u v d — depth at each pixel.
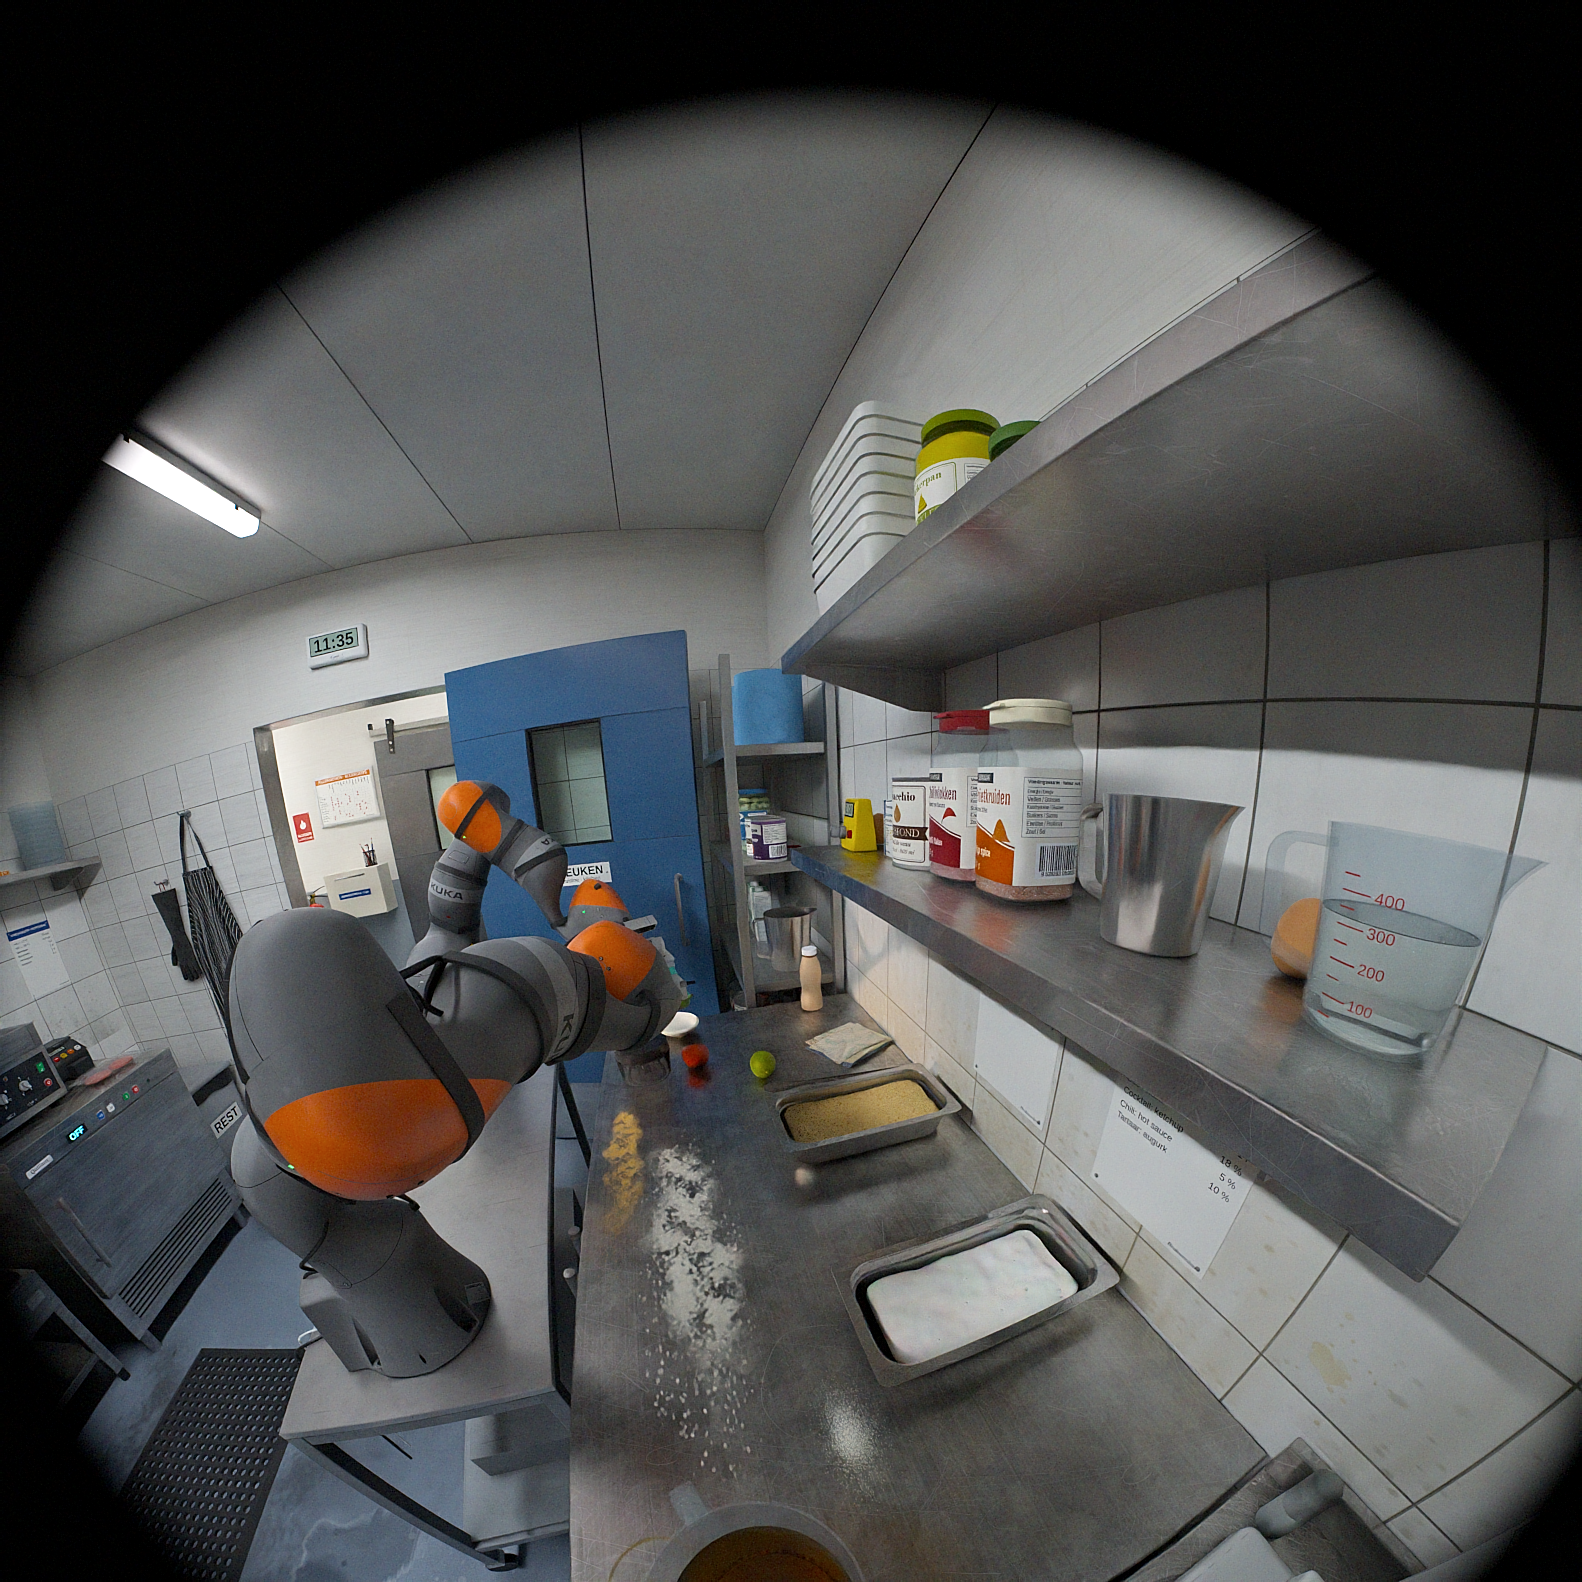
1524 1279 0.164
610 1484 0.371
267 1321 1.099
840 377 0.843
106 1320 0.714
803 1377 0.500
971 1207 0.740
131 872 1.222
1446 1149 0.123
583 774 1.847
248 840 1.425
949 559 0.339
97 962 1.215
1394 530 0.164
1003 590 0.399
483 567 1.431
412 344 0.503
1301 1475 0.280
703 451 1.131
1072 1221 0.667
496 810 0.989
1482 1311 0.186
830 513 0.576
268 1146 0.308
